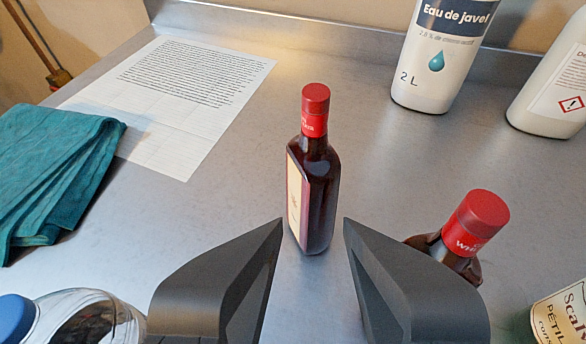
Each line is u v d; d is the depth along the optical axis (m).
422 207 0.339
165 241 0.306
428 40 0.376
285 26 0.548
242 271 0.083
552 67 0.364
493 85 0.504
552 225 0.326
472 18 0.341
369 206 0.339
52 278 0.279
